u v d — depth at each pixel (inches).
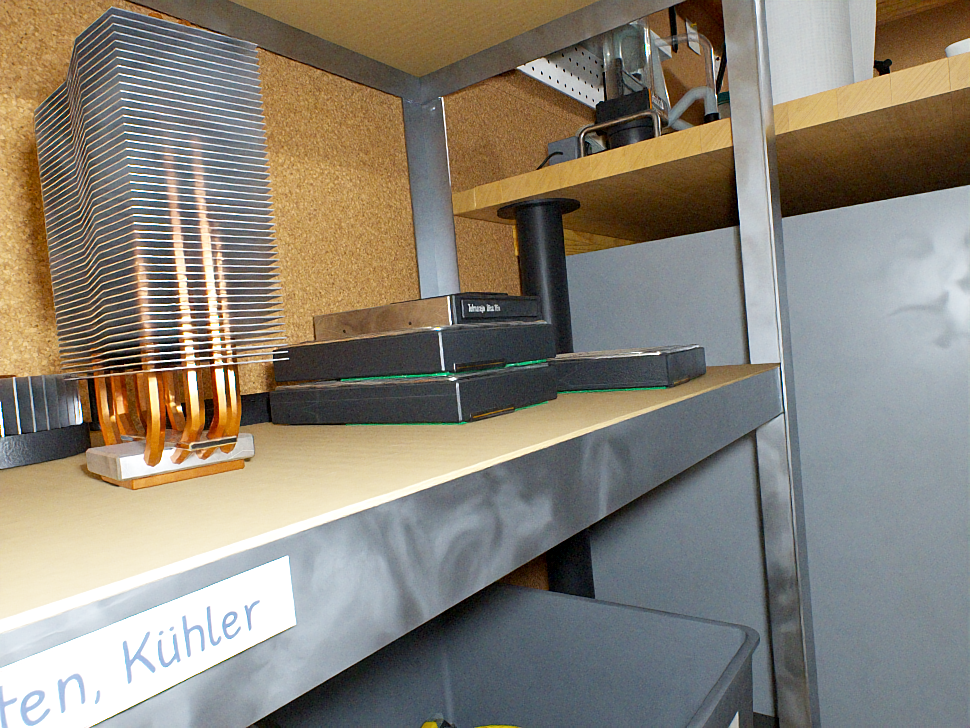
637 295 34.38
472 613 27.59
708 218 42.14
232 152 8.54
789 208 41.13
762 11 22.14
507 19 26.71
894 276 27.55
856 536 29.15
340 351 14.61
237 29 23.72
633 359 16.89
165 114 7.83
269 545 5.95
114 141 7.76
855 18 25.25
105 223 8.20
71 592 4.78
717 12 72.85
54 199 9.96
